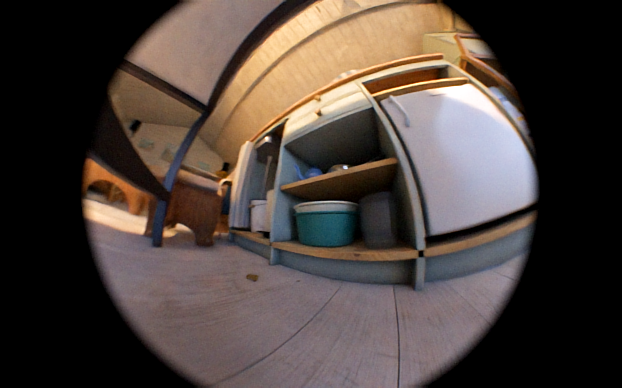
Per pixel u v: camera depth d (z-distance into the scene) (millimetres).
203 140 2326
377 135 433
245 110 1596
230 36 124
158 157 1245
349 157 618
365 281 214
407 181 201
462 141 124
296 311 127
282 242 395
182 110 1315
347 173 318
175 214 295
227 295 130
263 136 763
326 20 440
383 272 199
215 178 559
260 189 965
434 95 176
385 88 406
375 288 179
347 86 412
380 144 446
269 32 148
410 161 227
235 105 1467
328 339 68
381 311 102
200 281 136
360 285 206
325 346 57
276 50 802
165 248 185
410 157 221
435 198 160
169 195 239
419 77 272
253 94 1354
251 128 1902
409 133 224
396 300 116
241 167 675
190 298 78
